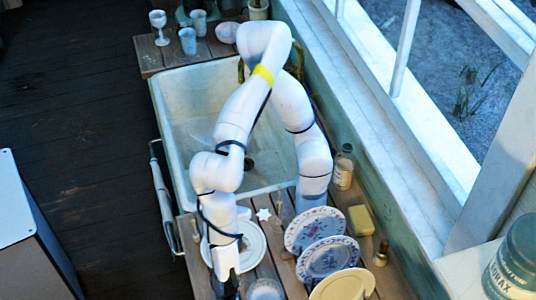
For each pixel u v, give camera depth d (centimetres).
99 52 367.4
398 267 155.0
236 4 308.3
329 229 152.7
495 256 82.6
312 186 148.8
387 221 157.7
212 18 282.1
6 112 329.0
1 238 166.4
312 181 147.0
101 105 332.1
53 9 403.8
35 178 293.8
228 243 112.1
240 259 156.4
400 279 152.4
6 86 345.3
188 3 273.1
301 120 129.9
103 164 300.2
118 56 364.2
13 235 167.1
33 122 322.9
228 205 106.7
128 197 284.8
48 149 308.1
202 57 219.6
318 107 197.1
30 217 171.7
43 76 351.4
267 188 174.8
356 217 162.7
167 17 354.9
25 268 179.0
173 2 366.7
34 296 191.7
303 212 144.8
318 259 143.6
